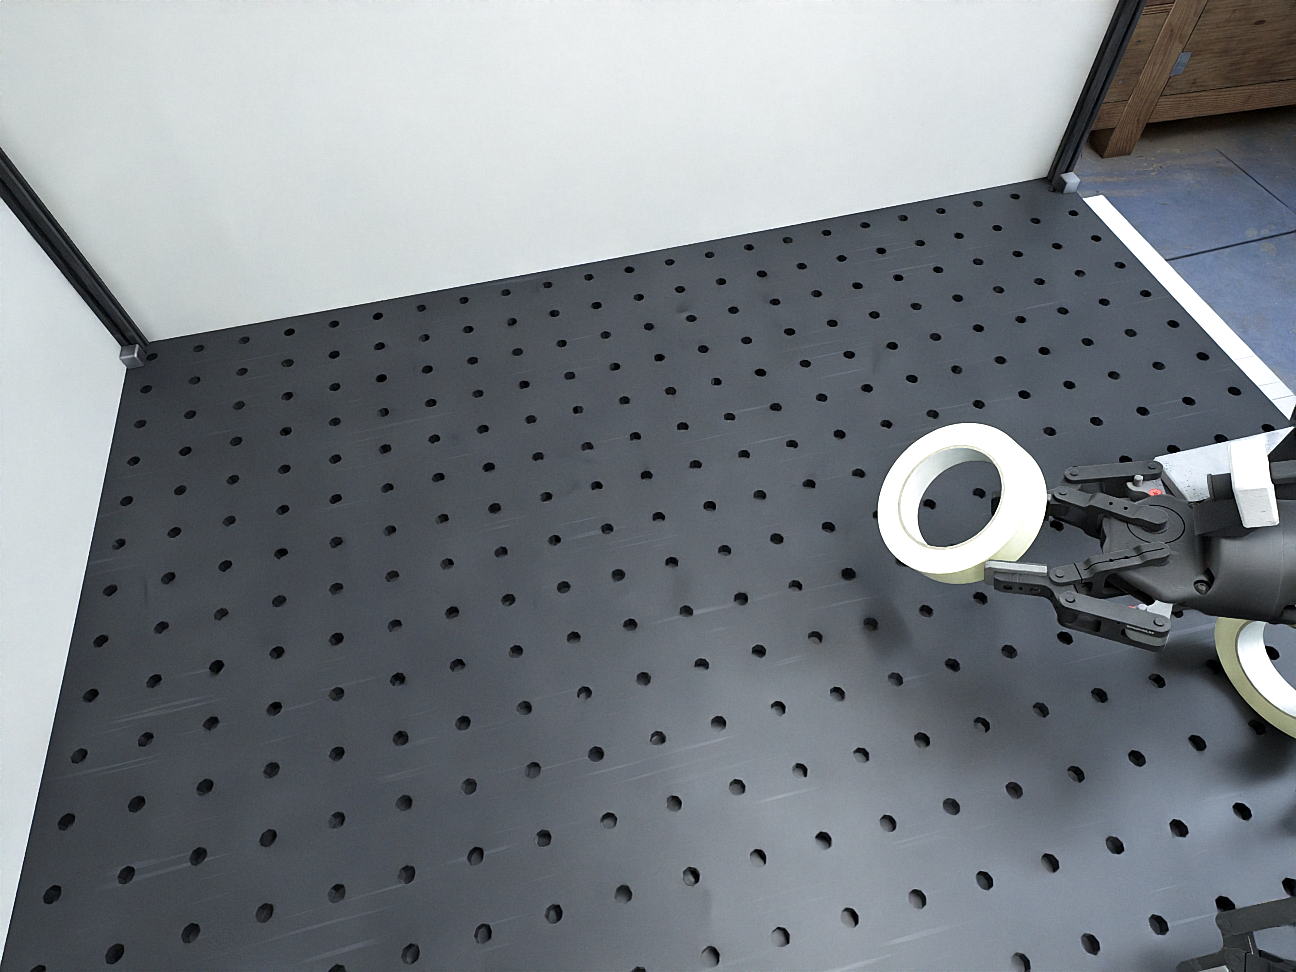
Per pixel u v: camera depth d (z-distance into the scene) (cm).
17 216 77.7
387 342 92.8
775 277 96.8
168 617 73.1
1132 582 51.0
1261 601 47.8
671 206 95.9
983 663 67.6
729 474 80.0
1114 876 58.1
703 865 59.4
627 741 64.9
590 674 68.3
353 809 62.7
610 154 88.8
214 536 78.0
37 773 64.7
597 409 85.6
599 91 83.0
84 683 69.7
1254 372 85.5
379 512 78.9
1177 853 58.8
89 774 65.1
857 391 85.7
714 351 90.0
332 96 77.4
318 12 71.6
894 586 72.1
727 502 78.1
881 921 56.9
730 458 81.2
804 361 89.0
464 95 80.1
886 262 97.6
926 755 63.4
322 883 59.7
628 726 65.6
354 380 89.4
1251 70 228.3
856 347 89.5
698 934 56.9
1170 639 68.3
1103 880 58.0
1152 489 55.1
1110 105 230.6
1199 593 49.1
